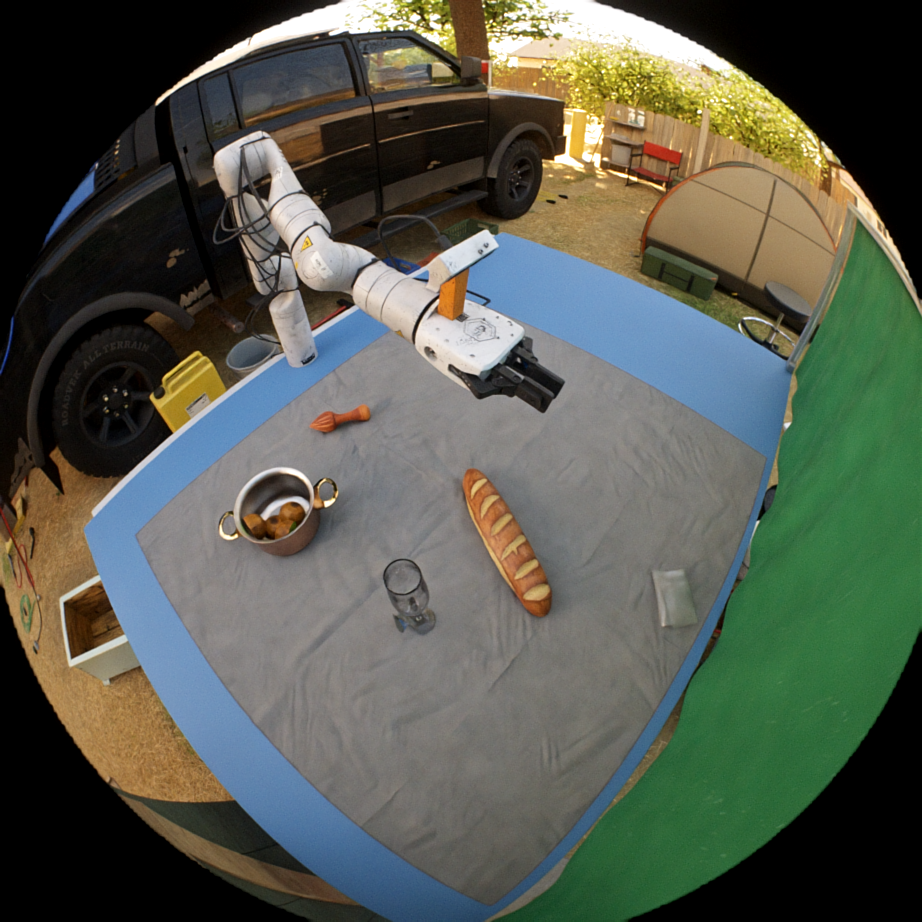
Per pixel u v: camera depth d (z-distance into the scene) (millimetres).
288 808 502
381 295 484
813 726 242
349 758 571
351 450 949
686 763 446
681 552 790
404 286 480
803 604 429
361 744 587
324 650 684
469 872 447
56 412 1261
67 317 1105
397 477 905
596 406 1030
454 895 414
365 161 2006
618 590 749
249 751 559
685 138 3931
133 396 1721
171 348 1742
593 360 1136
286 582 759
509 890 420
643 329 1239
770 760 268
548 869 445
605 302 1326
